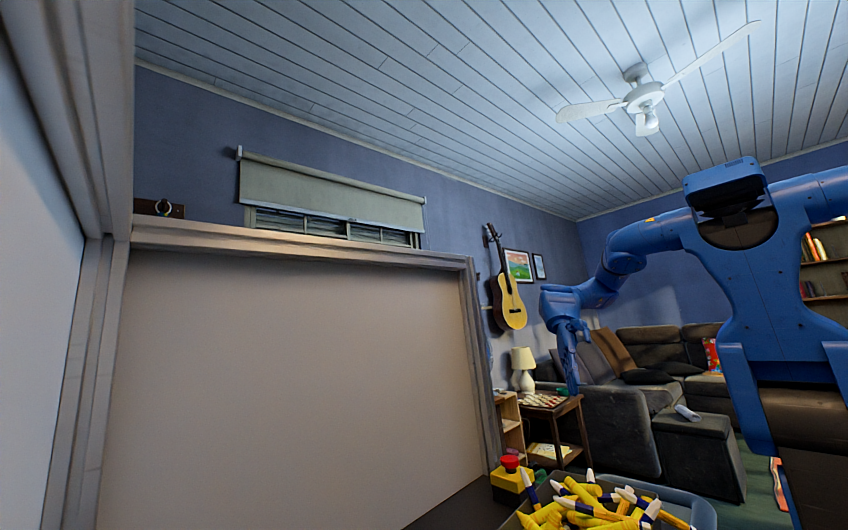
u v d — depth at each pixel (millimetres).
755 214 662
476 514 615
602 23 1451
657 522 455
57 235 253
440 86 1737
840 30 1630
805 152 2989
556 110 2046
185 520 398
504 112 2013
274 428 490
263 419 483
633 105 1723
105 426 345
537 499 519
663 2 1379
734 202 675
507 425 2063
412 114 1943
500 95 1855
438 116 1987
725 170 669
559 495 533
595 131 2335
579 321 698
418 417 680
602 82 1833
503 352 2651
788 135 2696
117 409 381
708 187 674
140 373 403
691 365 3093
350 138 2092
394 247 699
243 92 1640
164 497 390
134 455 382
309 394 538
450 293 851
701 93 2022
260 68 1506
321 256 573
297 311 558
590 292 993
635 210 4015
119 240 389
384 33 1392
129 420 386
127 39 149
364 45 1440
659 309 3749
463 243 2648
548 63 1652
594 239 4361
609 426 2188
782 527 1559
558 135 2339
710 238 704
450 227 2583
